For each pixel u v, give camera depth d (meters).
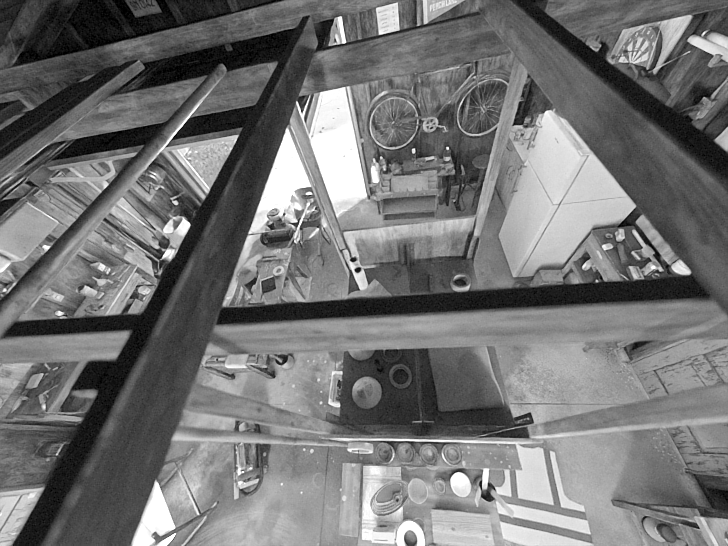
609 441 2.230
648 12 0.960
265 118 0.610
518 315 0.348
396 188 3.028
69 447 0.249
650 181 0.364
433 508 1.553
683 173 0.322
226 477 2.572
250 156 0.535
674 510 1.828
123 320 0.445
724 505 1.872
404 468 1.680
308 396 2.858
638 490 2.046
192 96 0.925
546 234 2.539
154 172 3.838
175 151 3.904
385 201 3.315
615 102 0.411
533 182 2.528
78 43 2.917
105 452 0.251
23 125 1.050
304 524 2.275
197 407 0.404
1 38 2.402
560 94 0.542
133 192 3.865
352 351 1.339
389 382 1.268
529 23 0.641
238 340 0.454
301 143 1.006
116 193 0.655
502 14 0.786
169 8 2.663
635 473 2.100
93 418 0.261
